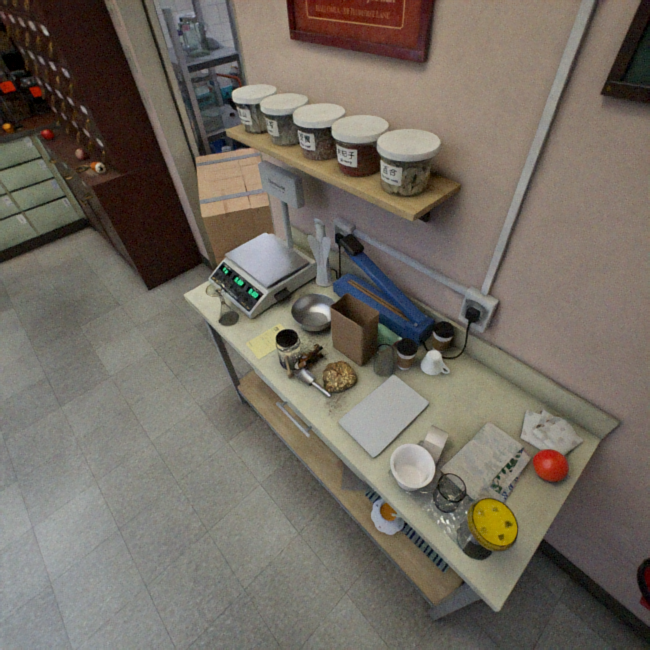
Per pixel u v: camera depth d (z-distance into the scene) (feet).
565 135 2.337
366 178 3.190
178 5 11.613
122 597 5.043
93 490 6.048
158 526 5.628
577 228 2.578
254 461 6.240
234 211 6.180
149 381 7.477
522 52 2.272
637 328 2.638
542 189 2.612
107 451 6.497
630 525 3.692
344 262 4.868
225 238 6.483
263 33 3.815
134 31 6.134
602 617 4.647
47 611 4.980
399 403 3.635
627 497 3.529
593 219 2.474
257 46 3.985
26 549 5.506
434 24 2.558
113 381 7.523
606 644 4.476
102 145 7.393
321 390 3.780
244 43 4.113
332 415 3.628
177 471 6.191
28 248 10.860
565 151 2.384
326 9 3.098
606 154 2.234
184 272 9.837
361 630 4.680
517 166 2.654
